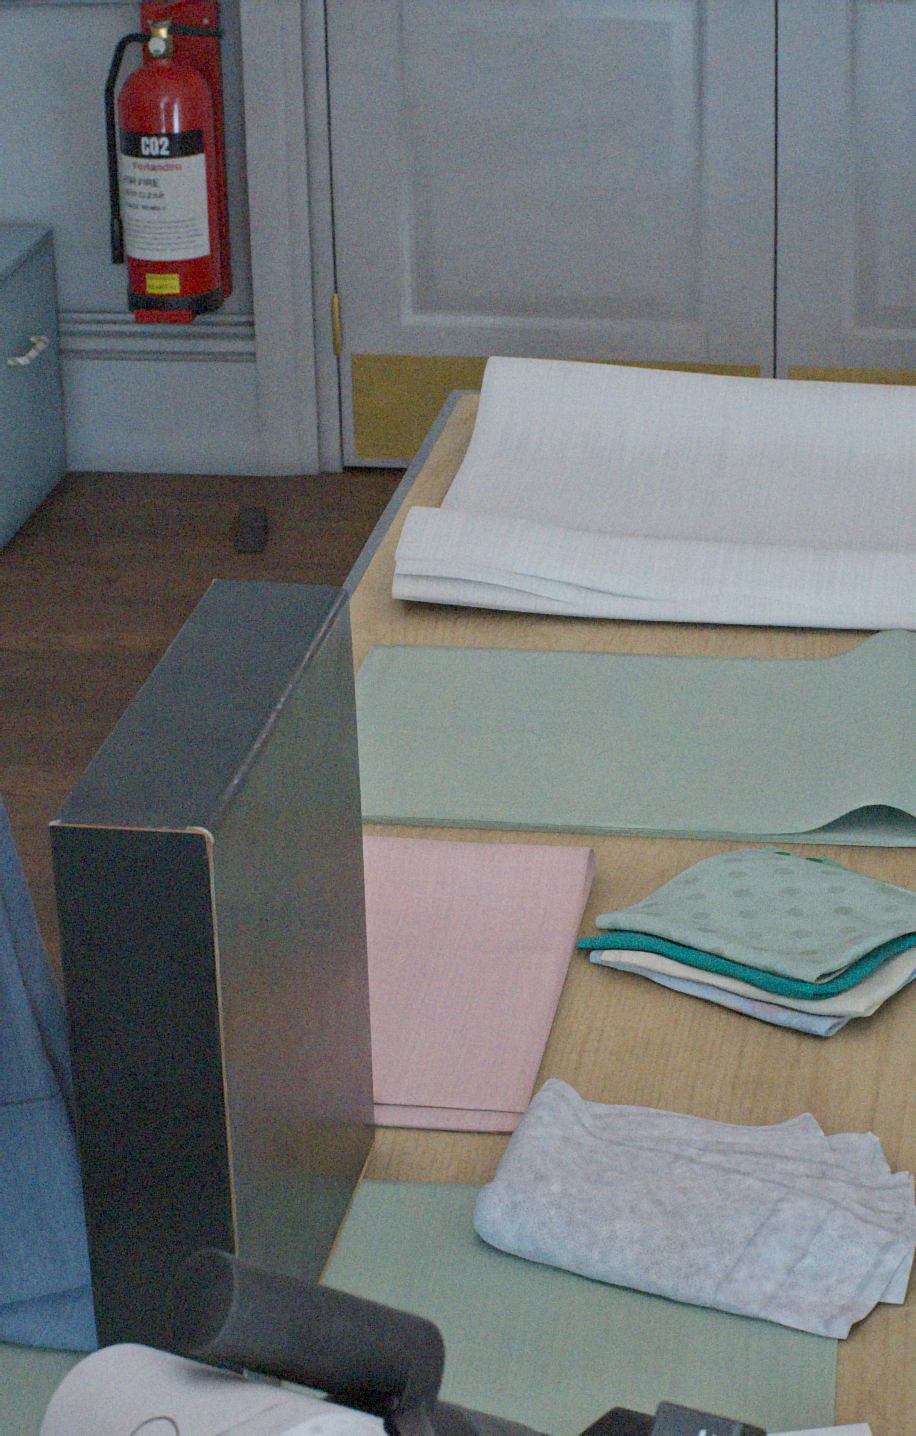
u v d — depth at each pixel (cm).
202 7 476.3
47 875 373.1
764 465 266.6
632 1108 166.1
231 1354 98.2
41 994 145.6
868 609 232.8
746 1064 174.5
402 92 481.3
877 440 269.0
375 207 488.8
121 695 423.7
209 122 472.2
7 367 476.3
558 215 484.7
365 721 219.3
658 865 198.2
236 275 496.8
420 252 491.6
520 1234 155.3
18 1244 148.4
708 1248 153.3
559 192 483.2
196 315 480.3
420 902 192.4
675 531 251.8
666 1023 179.2
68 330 503.5
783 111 471.3
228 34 481.0
